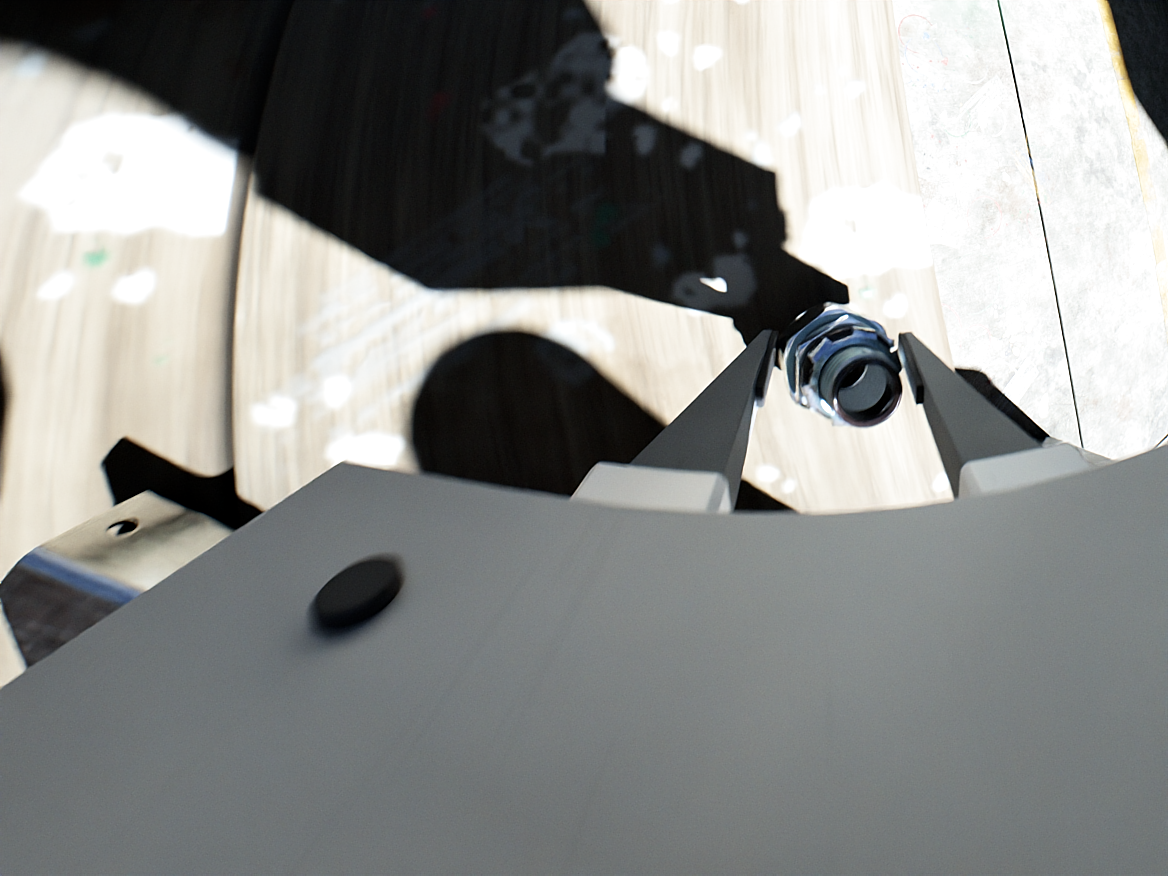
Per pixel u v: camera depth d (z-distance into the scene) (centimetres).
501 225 8.4
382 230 6.3
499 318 7.6
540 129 9.8
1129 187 138.0
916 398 9.0
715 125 13.1
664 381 9.6
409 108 7.5
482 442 6.1
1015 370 94.5
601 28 11.7
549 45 10.5
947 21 116.5
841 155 15.3
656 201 11.3
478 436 6.1
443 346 6.4
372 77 6.9
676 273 11.0
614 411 8.5
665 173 11.7
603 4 11.9
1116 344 114.9
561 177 9.8
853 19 17.2
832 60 16.2
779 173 13.9
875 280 14.5
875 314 14.0
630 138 11.4
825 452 11.3
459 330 6.8
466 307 7.1
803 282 13.1
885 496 11.6
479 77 9.0
